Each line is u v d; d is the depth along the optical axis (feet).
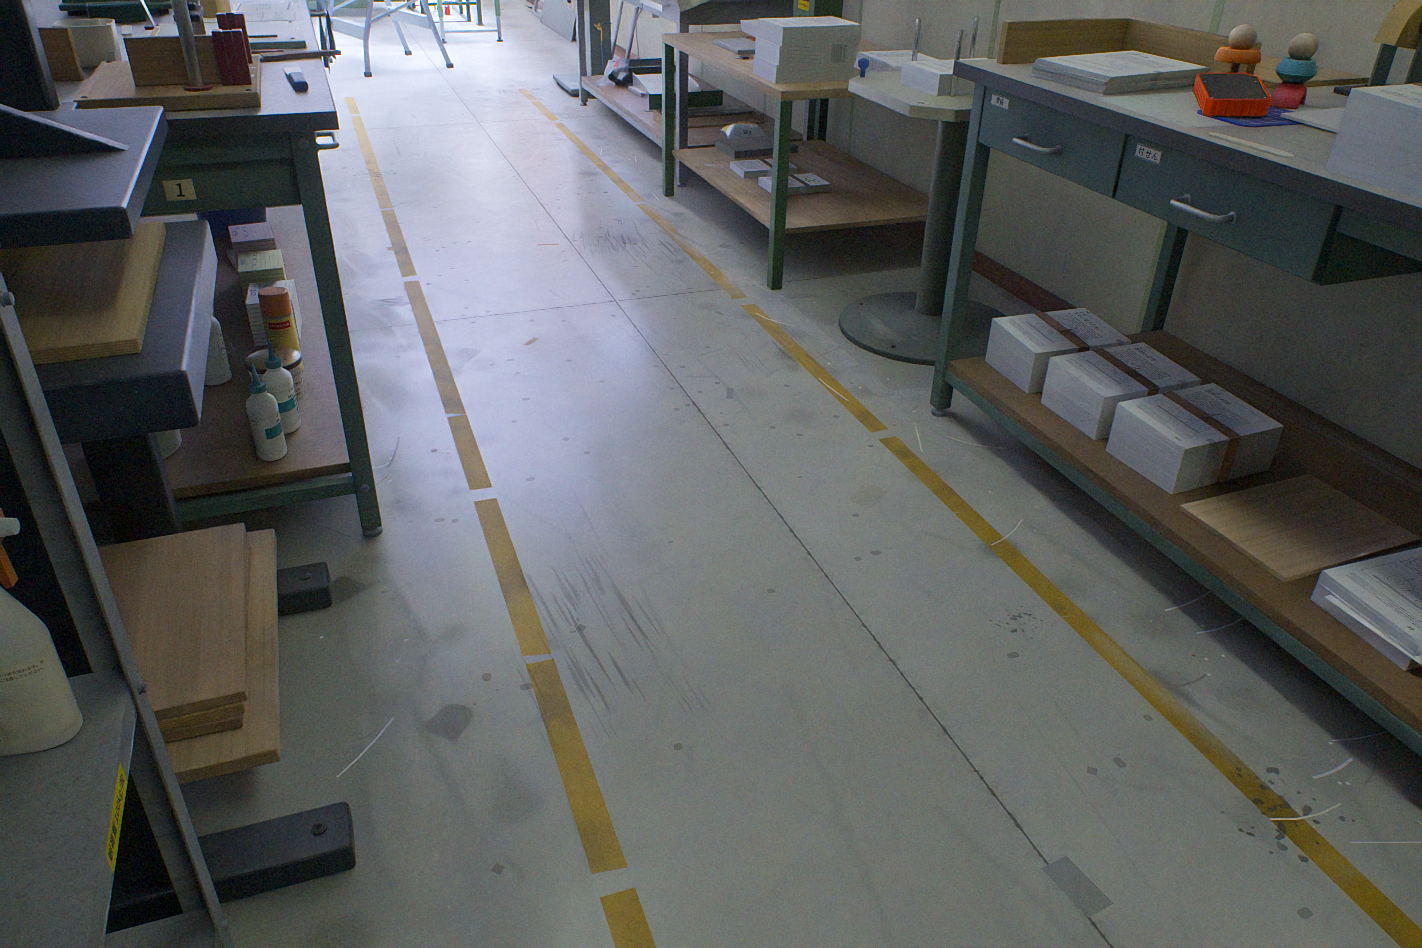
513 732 5.508
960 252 7.975
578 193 14.175
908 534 7.202
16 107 4.615
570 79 20.330
